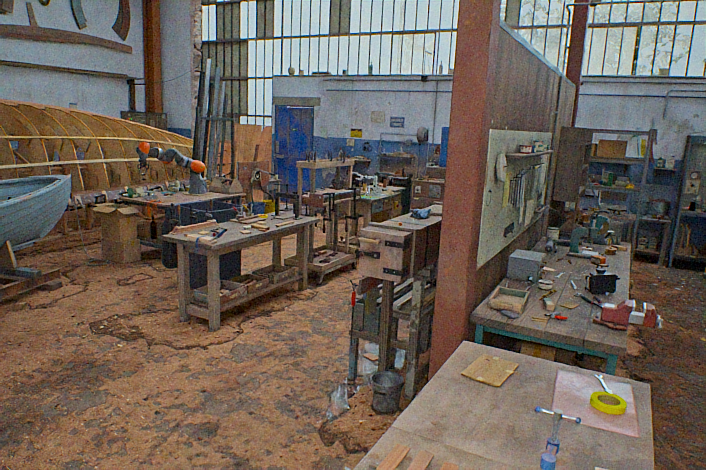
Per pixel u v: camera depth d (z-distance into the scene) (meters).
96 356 3.817
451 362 2.221
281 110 10.852
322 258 6.213
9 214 4.689
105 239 6.316
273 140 11.049
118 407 3.165
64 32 10.231
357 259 6.416
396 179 9.293
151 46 12.046
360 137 10.034
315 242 7.805
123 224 6.174
